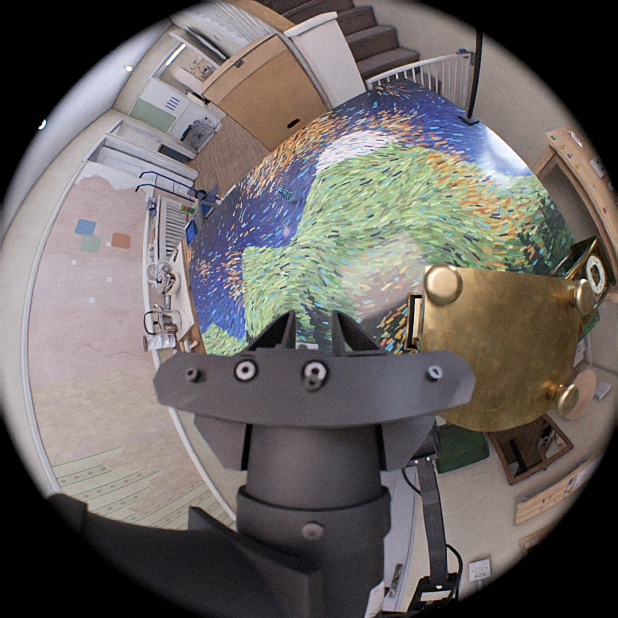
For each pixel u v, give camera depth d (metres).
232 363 0.052
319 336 0.560
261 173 0.682
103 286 0.894
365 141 0.463
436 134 0.346
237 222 0.742
